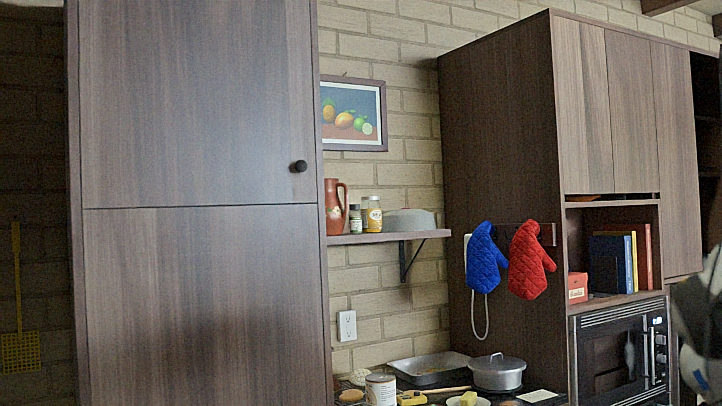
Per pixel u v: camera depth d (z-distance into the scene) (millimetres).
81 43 1078
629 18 3128
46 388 1557
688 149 2239
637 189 2031
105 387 1077
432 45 2354
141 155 1132
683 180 2207
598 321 1849
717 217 2480
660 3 3087
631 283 2063
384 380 1685
